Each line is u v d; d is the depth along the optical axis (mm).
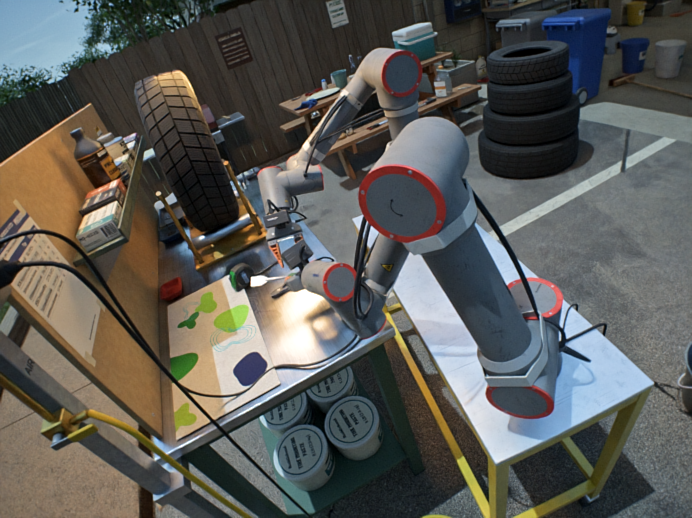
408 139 487
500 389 621
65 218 859
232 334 1017
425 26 3678
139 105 1101
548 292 715
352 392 1466
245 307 1097
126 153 1327
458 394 821
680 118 2960
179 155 1104
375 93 4537
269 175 1071
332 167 4093
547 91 2466
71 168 1039
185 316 1142
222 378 896
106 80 3676
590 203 2403
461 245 500
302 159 1161
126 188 1086
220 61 4068
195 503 806
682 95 3258
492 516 915
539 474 1269
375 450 1307
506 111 2675
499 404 651
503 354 584
